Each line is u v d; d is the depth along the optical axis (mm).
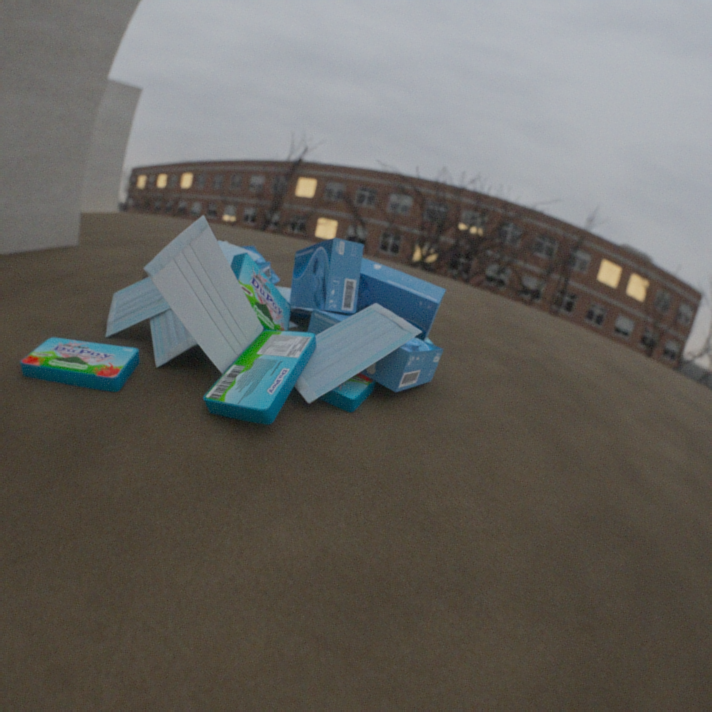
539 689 75
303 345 356
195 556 143
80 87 568
